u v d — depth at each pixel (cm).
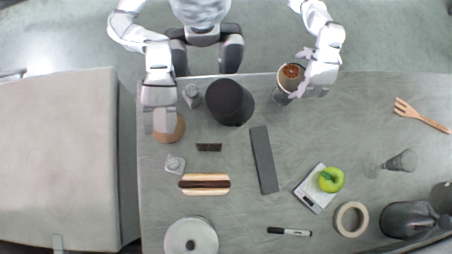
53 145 91.4
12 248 112.1
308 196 88.4
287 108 96.0
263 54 193.3
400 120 96.3
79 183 89.1
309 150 93.3
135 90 186.0
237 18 198.8
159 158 91.6
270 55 193.3
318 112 96.0
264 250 86.3
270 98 96.6
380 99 97.7
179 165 82.4
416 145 94.5
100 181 89.5
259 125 94.6
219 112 84.2
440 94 99.3
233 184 90.5
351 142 94.1
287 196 90.0
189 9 90.6
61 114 93.7
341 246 86.8
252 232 87.5
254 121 94.8
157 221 87.4
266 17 199.6
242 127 94.3
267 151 90.3
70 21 196.6
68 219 86.4
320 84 72.6
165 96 72.2
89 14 197.9
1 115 93.0
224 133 93.8
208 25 103.3
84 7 199.3
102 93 95.6
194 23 100.5
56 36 193.8
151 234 86.5
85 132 92.7
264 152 90.2
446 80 100.8
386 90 98.6
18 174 88.7
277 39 196.1
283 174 91.5
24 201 86.8
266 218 88.5
